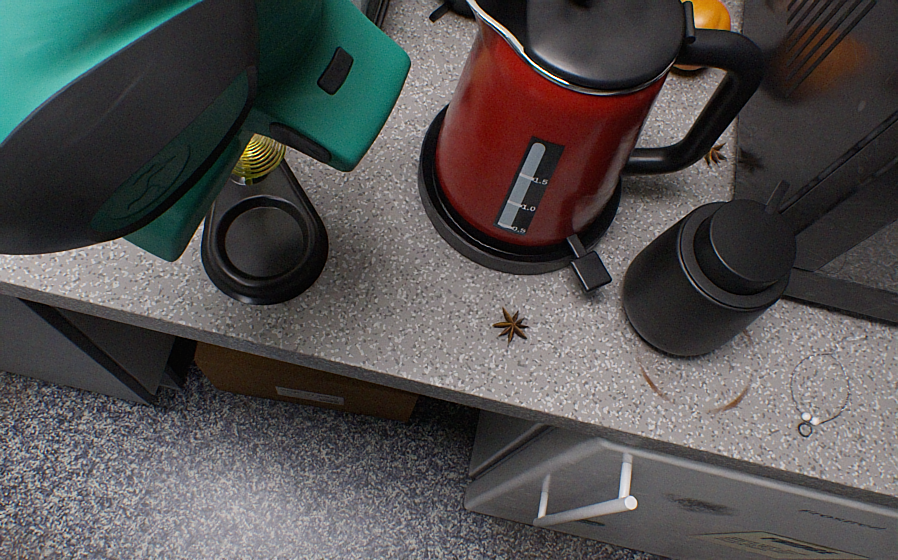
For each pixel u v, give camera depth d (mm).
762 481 632
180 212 347
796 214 524
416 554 1364
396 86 332
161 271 564
